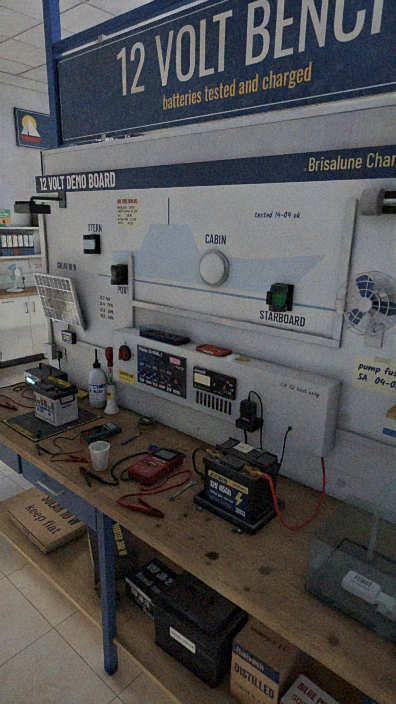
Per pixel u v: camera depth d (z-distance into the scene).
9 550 2.476
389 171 1.225
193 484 1.607
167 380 1.824
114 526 2.240
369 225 1.289
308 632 1.037
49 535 2.247
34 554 2.193
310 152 1.360
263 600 1.122
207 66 1.690
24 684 1.766
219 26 1.623
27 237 5.527
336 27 1.363
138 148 1.969
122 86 2.000
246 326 1.631
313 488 1.599
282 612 1.089
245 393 1.588
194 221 1.714
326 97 1.424
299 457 1.612
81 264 2.253
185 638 1.606
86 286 2.262
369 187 1.268
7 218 5.303
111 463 1.737
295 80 1.479
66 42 2.172
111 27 1.958
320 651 1.000
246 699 1.509
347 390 1.436
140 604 1.894
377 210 1.202
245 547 1.304
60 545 2.246
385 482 1.414
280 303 1.472
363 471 1.456
